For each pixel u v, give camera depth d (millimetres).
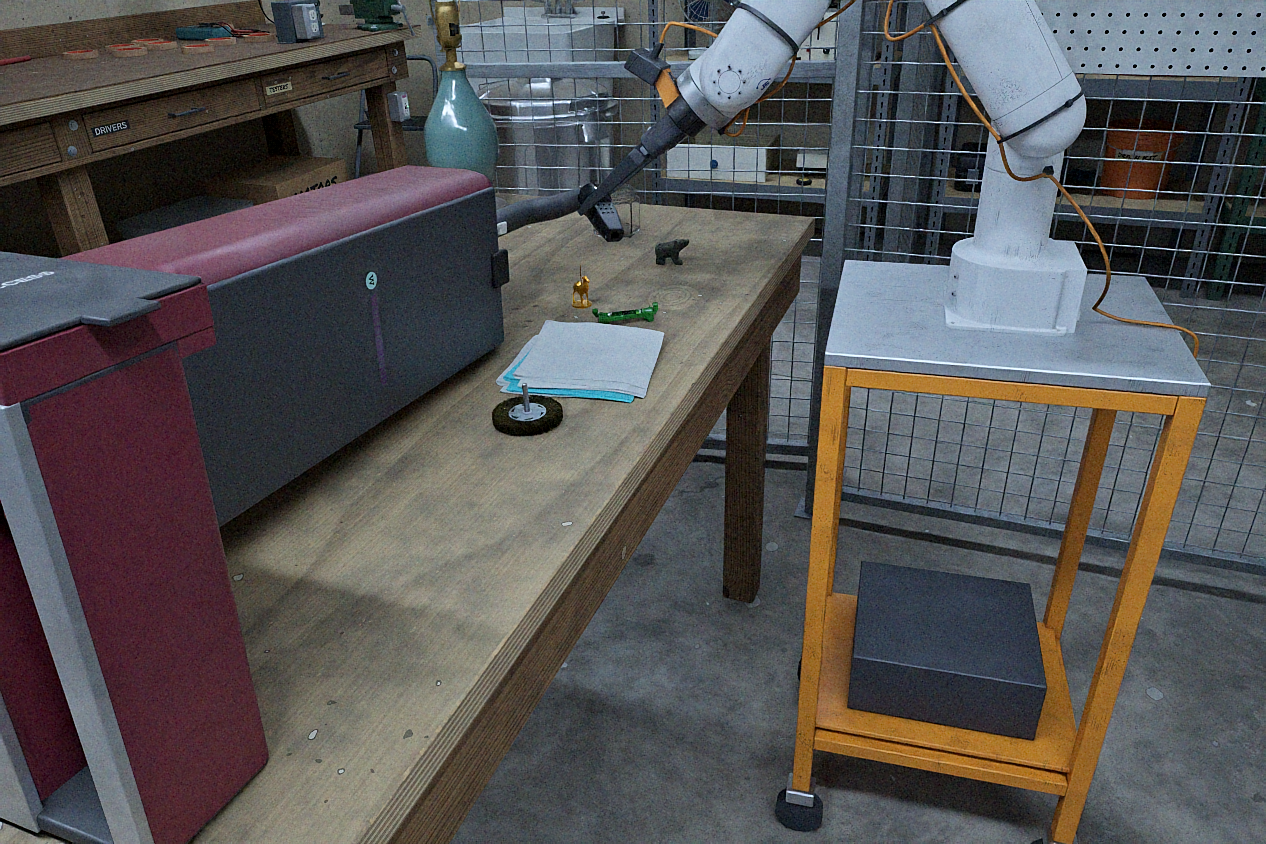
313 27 3022
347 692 633
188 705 505
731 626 1794
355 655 665
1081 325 1055
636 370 1047
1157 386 932
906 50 2604
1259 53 1404
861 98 1822
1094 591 1852
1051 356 985
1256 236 3447
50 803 534
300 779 569
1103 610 1801
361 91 4143
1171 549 1848
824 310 1878
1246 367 2716
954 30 859
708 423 1164
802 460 2331
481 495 846
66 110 2231
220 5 3512
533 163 3096
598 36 3707
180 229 766
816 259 3685
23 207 2940
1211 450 2312
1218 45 1419
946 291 1103
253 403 730
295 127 4009
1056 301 1015
